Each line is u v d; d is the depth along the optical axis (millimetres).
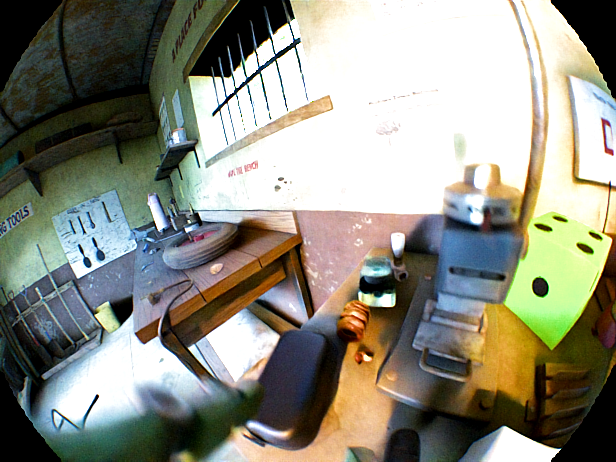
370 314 312
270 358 193
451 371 157
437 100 286
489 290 129
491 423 86
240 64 925
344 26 311
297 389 151
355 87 382
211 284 483
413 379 168
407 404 154
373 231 527
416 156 369
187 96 944
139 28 696
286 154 622
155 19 699
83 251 1297
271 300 1246
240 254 644
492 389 112
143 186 1827
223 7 461
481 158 277
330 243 660
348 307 291
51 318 881
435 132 319
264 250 634
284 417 124
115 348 1155
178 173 1632
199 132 996
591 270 62
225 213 1102
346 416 163
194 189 1433
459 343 179
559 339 95
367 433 137
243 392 59
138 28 689
